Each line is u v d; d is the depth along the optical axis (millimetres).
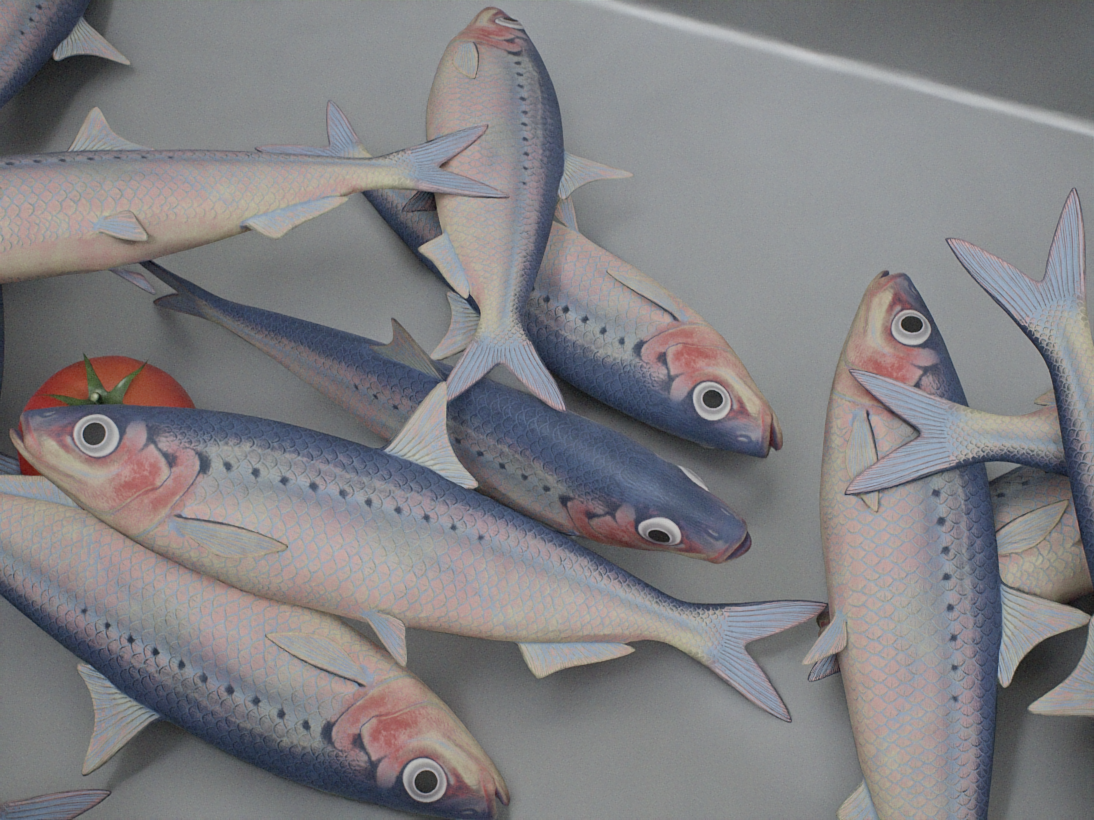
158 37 695
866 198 640
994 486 527
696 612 510
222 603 494
